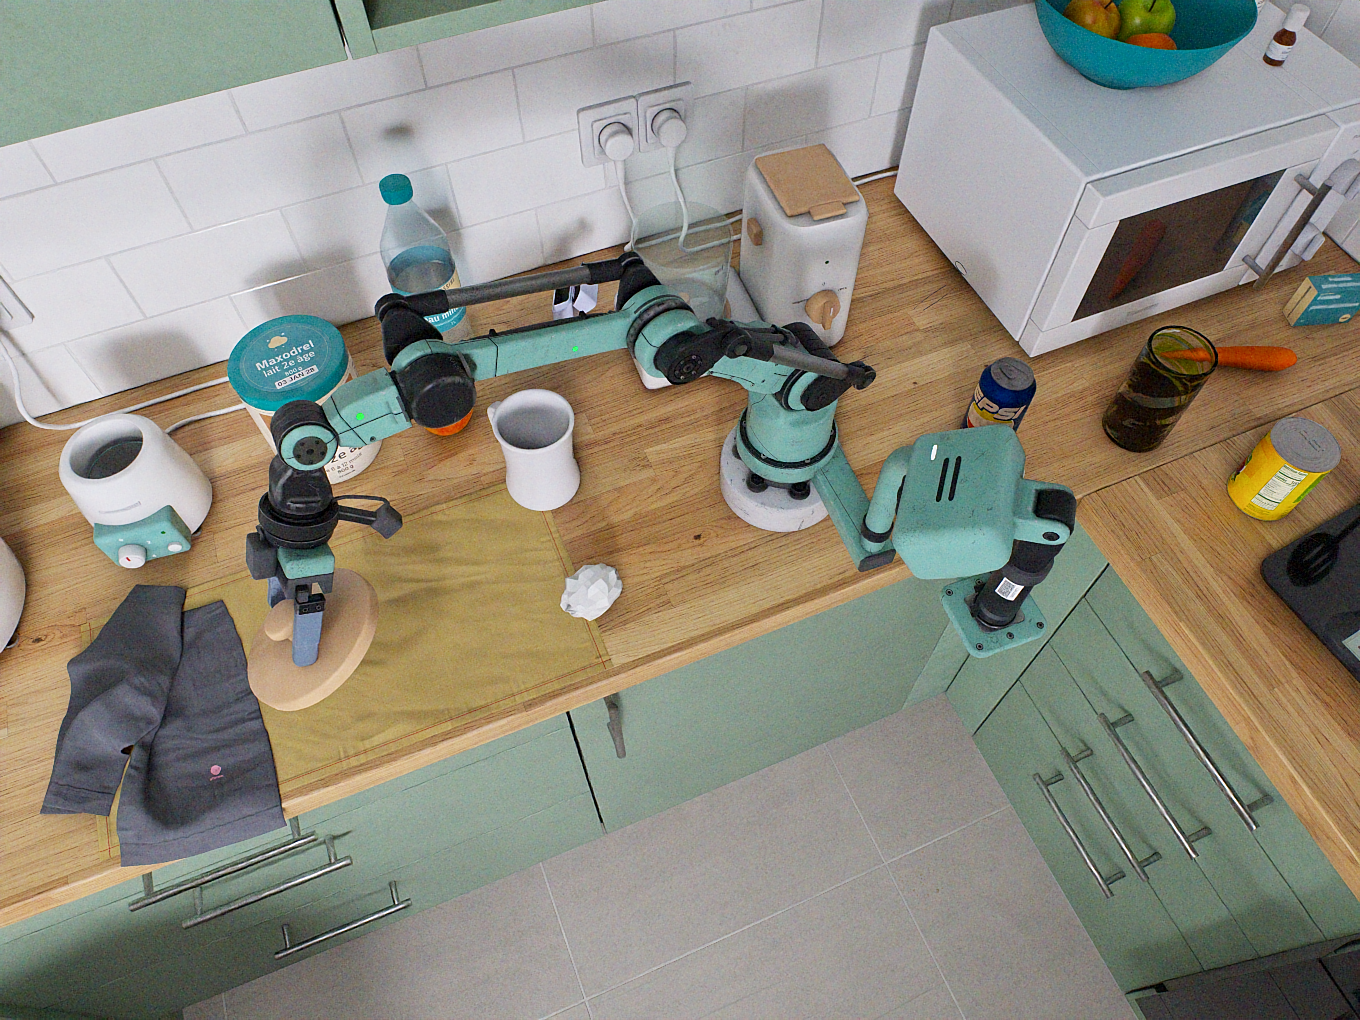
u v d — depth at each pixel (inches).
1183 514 42.43
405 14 25.54
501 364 28.60
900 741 73.38
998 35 44.80
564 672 38.44
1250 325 48.78
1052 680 54.03
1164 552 41.36
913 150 50.28
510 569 41.06
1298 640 38.99
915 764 72.38
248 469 44.09
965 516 21.48
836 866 68.33
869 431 45.08
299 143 40.14
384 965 64.82
